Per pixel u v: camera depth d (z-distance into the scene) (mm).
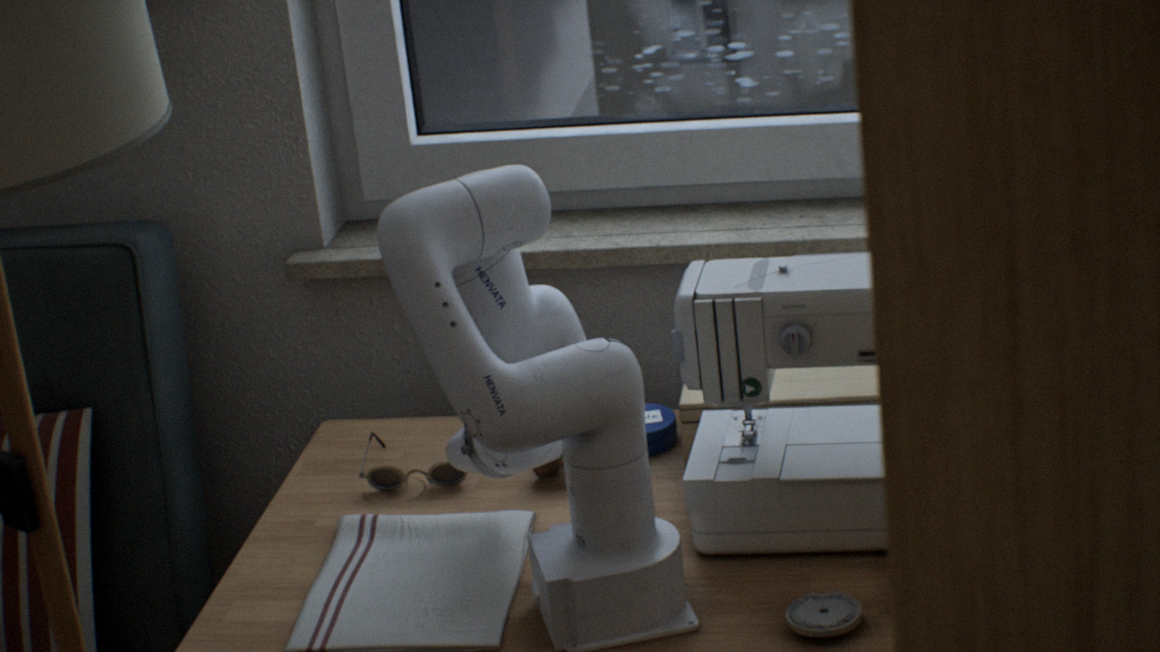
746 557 2326
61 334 2731
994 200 717
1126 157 704
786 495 2283
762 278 2284
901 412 750
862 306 2229
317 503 2553
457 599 2297
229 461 2992
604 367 2124
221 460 2994
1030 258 722
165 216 2872
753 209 2810
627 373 2135
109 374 2731
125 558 2779
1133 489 746
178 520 2781
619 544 2179
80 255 2710
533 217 2204
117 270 2705
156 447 2750
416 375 2897
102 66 1782
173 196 2860
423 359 2887
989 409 744
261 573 2407
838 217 2750
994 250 723
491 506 2500
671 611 2205
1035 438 745
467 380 2092
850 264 2294
